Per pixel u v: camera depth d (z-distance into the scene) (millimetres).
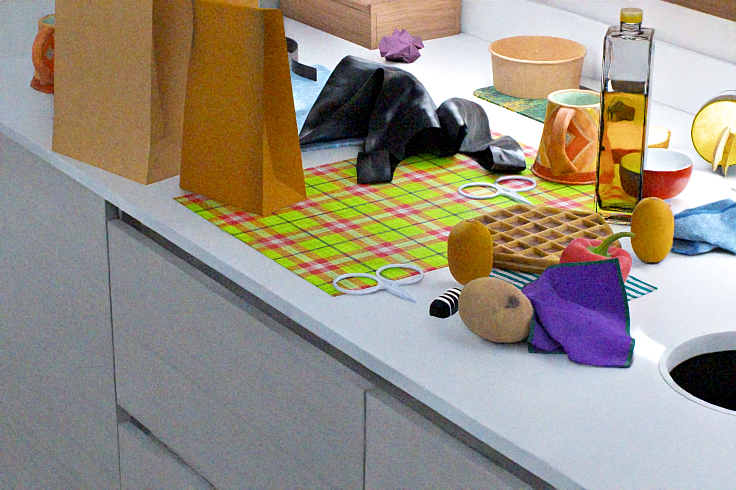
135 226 2311
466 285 1825
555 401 1685
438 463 1746
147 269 2218
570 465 1568
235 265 1996
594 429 1632
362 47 2863
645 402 1684
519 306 1785
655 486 1533
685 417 1655
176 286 2158
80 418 2514
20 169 2503
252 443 2077
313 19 2971
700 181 2270
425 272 1980
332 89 2423
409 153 2353
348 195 2209
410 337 1819
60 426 2586
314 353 1920
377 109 2364
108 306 2345
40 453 2681
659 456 1584
